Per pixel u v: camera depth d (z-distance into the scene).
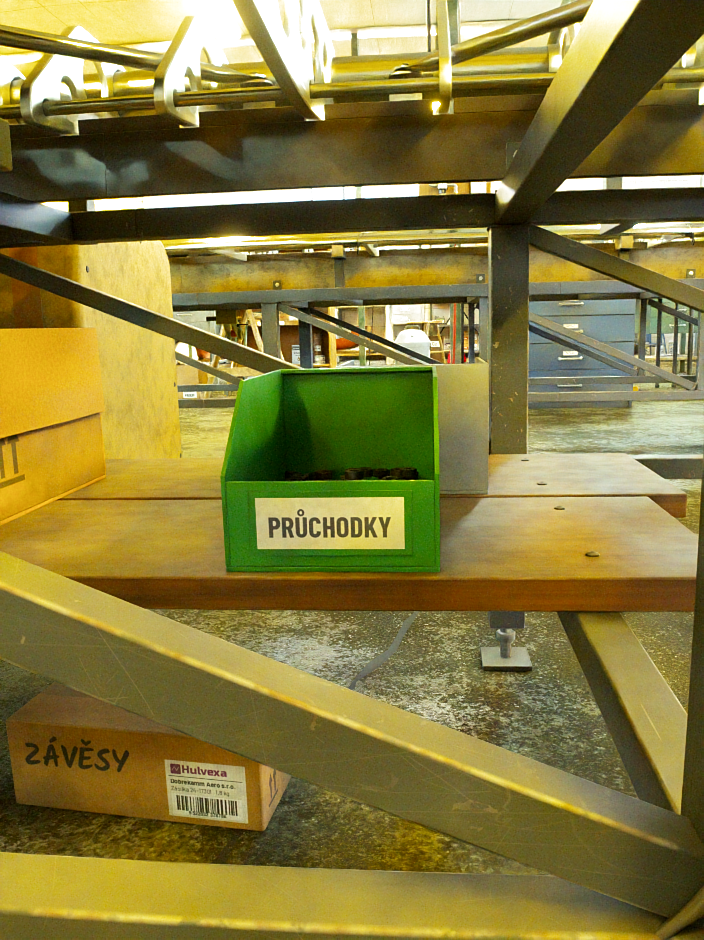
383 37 7.336
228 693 0.238
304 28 0.843
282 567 0.536
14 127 0.970
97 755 0.800
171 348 1.720
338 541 0.527
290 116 0.939
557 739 0.942
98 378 0.877
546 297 3.236
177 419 1.758
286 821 0.798
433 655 1.197
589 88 0.435
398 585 0.520
